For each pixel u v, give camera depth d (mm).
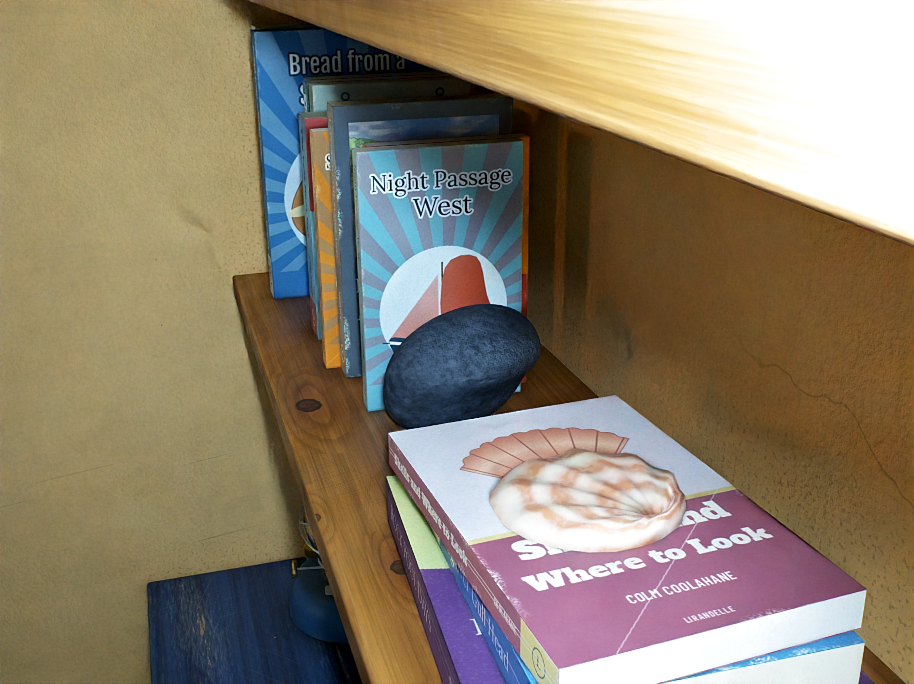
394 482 560
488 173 681
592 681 359
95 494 1069
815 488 498
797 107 112
